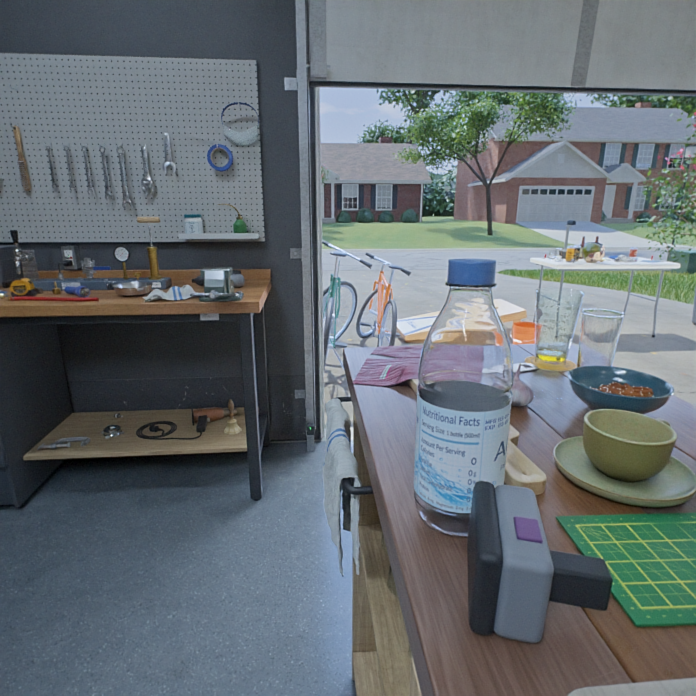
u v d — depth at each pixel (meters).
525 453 0.614
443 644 0.344
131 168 2.136
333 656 1.353
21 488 1.995
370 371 0.917
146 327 2.373
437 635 0.352
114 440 2.146
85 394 2.442
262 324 2.338
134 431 2.233
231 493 2.126
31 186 2.122
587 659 0.333
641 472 0.512
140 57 2.015
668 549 0.437
